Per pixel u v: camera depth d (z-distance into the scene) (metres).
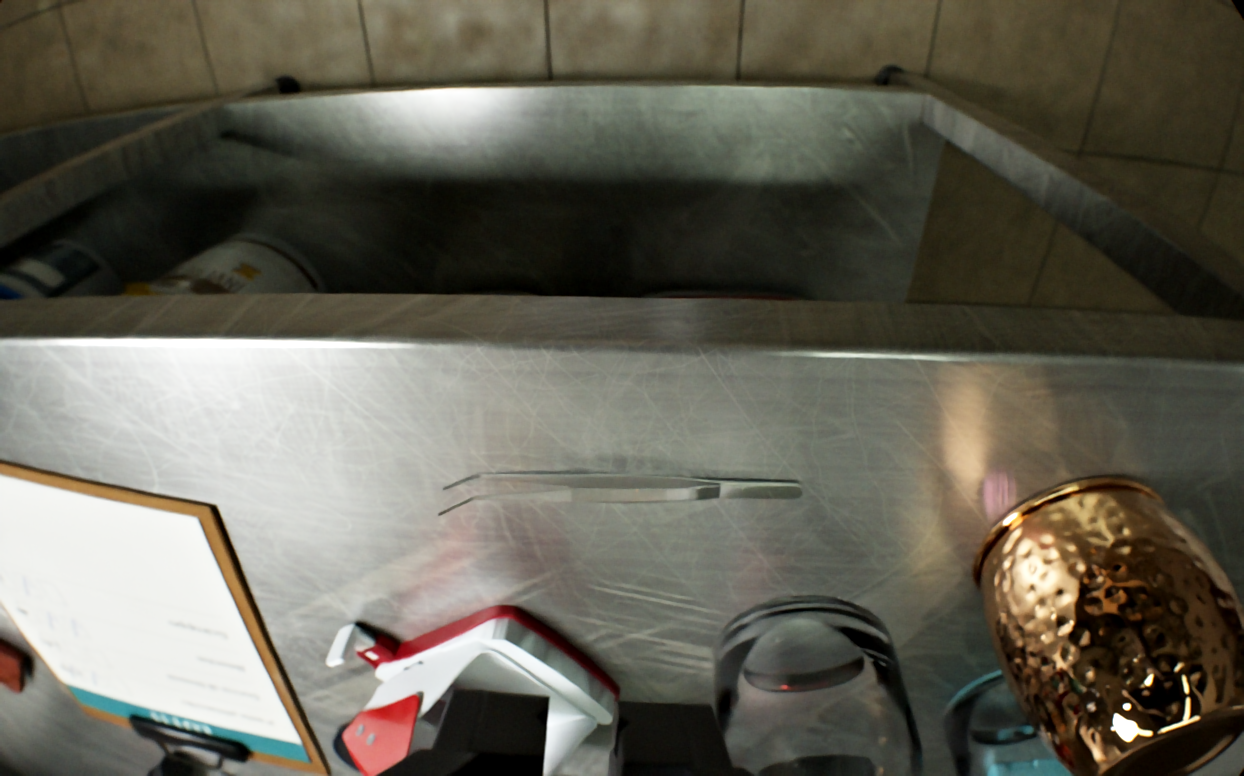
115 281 0.986
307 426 0.249
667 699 0.356
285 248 0.934
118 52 0.976
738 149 0.820
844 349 0.214
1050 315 0.230
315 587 0.316
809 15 0.901
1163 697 0.171
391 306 0.243
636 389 0.227
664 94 0.786
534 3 0.919
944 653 0.314
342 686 0.379
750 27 0.919
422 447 0.252
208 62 0.988
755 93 0.777
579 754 0.408
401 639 0.338
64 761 0.584
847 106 0.777
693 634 0.315
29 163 0.878
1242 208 0.989
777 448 0.239
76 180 0.592
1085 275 1.105
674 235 0.897
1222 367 0.204
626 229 0.897
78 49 0.970
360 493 0.271
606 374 0.224
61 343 0.234
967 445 0.232
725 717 0.365
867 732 0.368
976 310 0.233
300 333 0.227
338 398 0.240
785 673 0.332
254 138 0.848
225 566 0.307
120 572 0.320
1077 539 0.217
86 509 0.289
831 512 0.257
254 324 0.234
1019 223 1.060
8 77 0.993
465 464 0.256
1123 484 0.232
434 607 0.317
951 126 0.691
